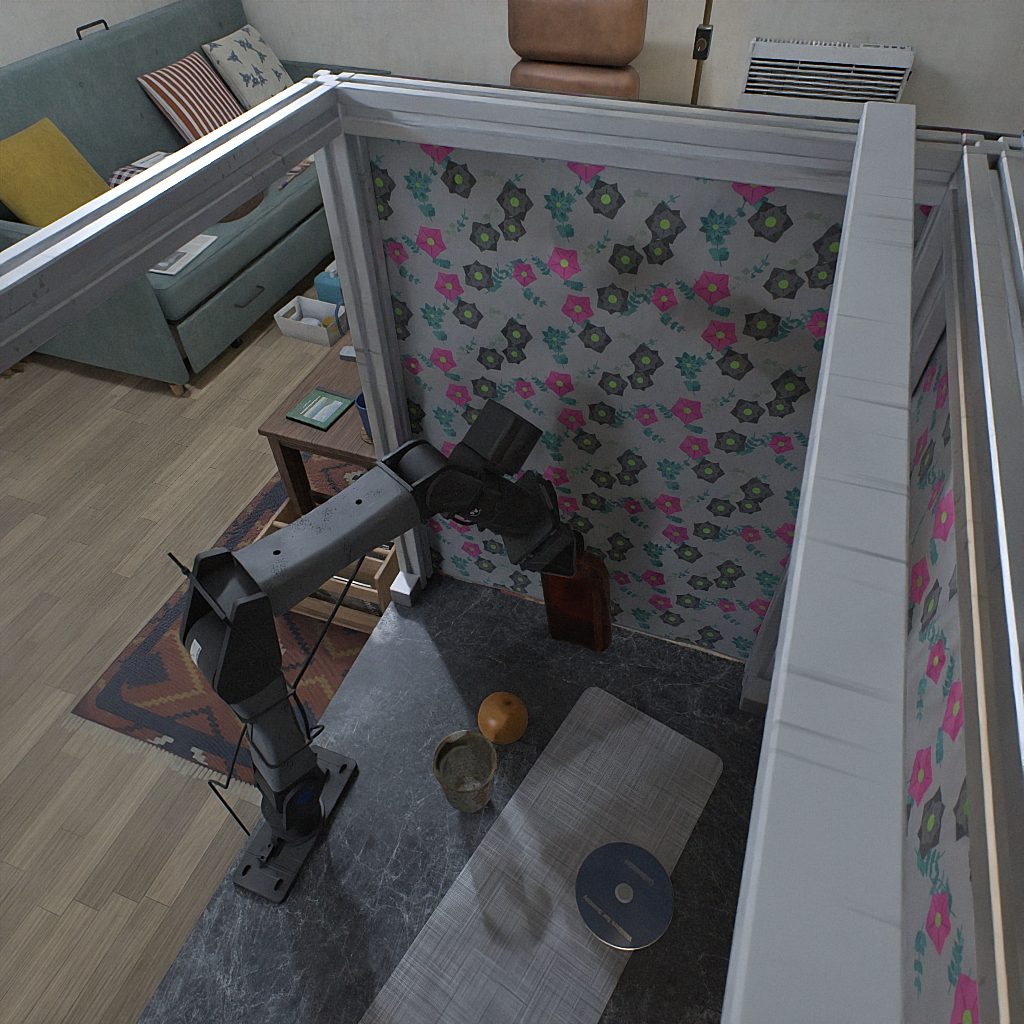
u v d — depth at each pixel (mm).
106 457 2556
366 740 1029
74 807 1711
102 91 2915
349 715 1056
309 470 2480
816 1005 164
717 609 1045
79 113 2843
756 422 803
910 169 471
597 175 678
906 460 285
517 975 829
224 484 2449
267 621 647
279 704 735
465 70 3469
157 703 1885
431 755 1011
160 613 2082
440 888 894
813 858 186
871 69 1962
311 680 1920
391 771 997
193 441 2605
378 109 672
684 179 652
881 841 188
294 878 897
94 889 1587
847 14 1970
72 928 1536
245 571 664
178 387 2767
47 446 2603
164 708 1875
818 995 166
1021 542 276
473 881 898
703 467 870
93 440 2620
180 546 2262
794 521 879
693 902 878
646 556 1017
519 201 724
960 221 482
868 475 280
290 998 821
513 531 839
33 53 2895
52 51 2769
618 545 1023
